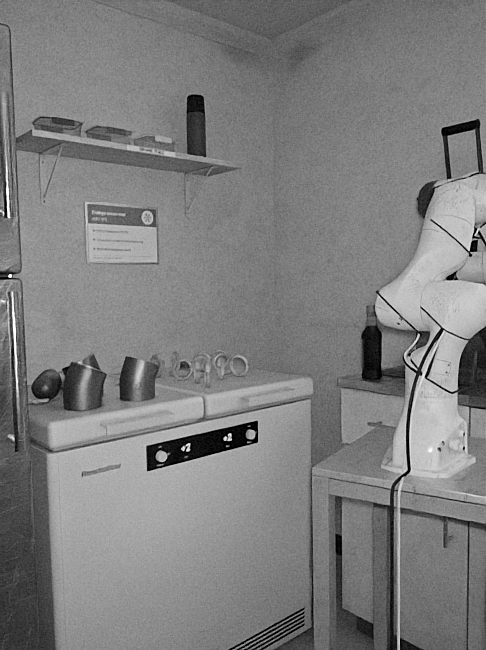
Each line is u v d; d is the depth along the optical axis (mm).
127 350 2279
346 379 1889
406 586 1778
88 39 2115
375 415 1825
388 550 1558
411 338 2249
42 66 2009
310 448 1952
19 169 1973
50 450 1388
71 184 2097
